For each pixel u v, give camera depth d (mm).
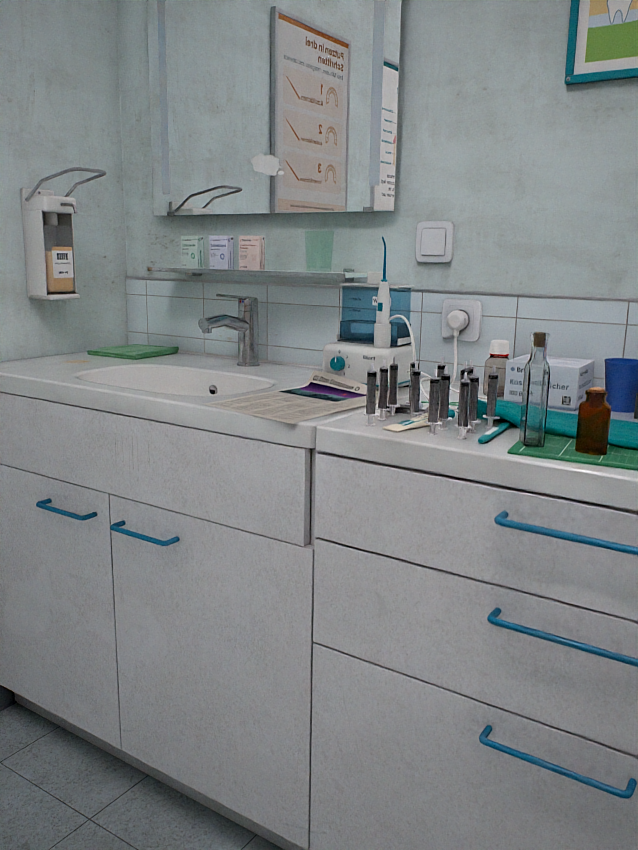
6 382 1557
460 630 1057
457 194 1465
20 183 1718
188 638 1382
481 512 1008
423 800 1146
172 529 1354
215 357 1852
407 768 1152
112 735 1568
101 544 1477
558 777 1012
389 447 1069
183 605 1374
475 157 1432
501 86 1382
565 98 1324
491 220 1436
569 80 1302
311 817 1286
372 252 1591
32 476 1566
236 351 1836
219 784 1405
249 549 1257
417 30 1452
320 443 1135
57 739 1750
